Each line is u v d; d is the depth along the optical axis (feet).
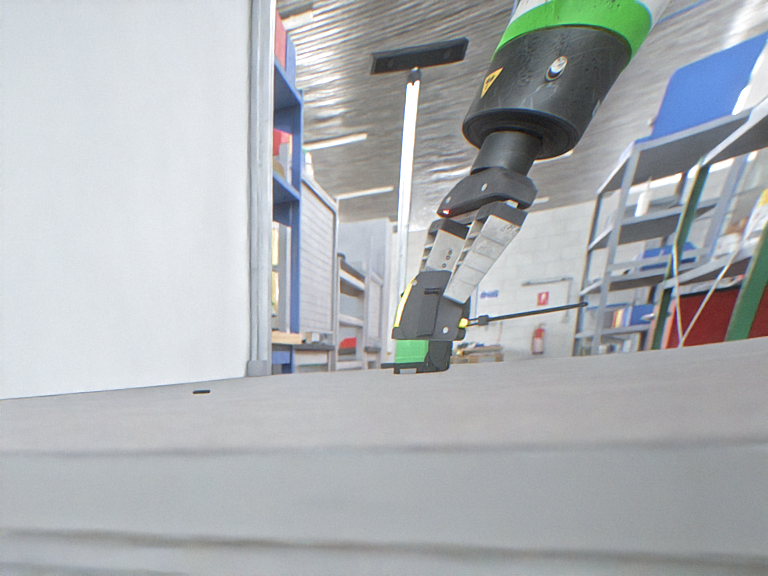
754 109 10.315
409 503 0.559
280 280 10.322
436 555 0.592
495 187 2.222
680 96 15.533
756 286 7.995
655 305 12.456
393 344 5.273
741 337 8.107
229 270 5.068
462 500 0.544
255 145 5.339
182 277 4.240
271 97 5.300
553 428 0.604
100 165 3.234
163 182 3.899
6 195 2.595
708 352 2.685
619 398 0.888
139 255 3.668
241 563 0.660
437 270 2.530
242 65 5.053
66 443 0.733
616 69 2.201
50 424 1.058
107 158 3.291
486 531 0.543
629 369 1.819
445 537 0.555
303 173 10.818
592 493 0.510
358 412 0.935
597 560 0.548
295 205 9.421
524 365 3.280
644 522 0.503
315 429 0.729
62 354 3.013
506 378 1.815
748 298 8.030
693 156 17.030
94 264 3.231
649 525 0.503
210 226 4.643
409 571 0.603
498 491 0.533
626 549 0.511
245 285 5.457
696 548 0.497
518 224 2.225
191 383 4.089
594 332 16.466
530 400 0.961
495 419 0.718
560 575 0.560
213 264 4.742
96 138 3.186
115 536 0.673
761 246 7.931
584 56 2.150
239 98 5.040
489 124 2.306
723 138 16.179
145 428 0.881
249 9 5.106
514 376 1.923
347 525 0.581
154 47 3.695
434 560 0.593
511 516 0.534
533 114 2.193
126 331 3.576
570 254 41.254
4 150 2.571
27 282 2.746
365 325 18.101
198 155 4.367
